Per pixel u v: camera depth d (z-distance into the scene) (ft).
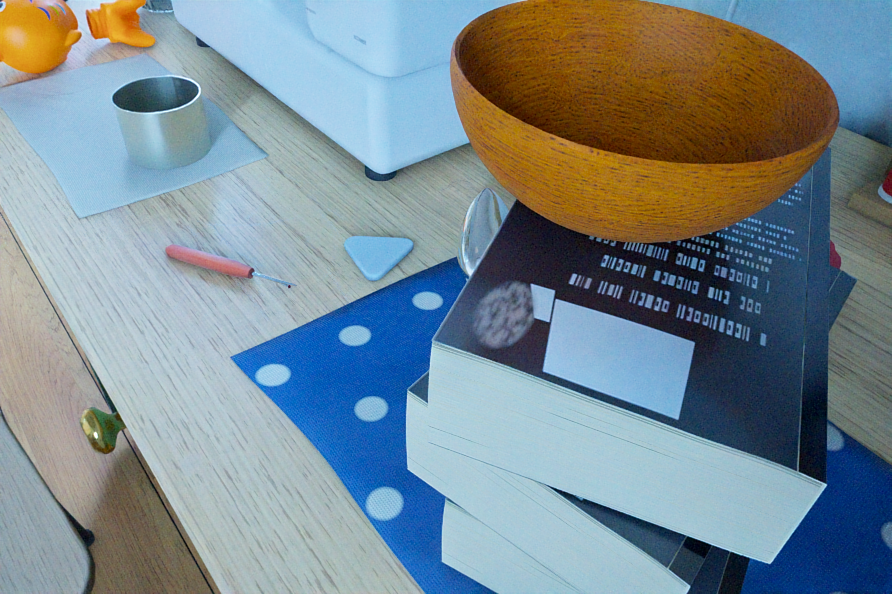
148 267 1.440
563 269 0.729
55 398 4.321
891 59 1.867
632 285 0.715
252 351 1.267
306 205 1.620
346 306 1.363
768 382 0.638
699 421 0.601
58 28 2.012
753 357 0.658
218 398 1.189
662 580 0.682
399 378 1.230
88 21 2.235
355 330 1.315
